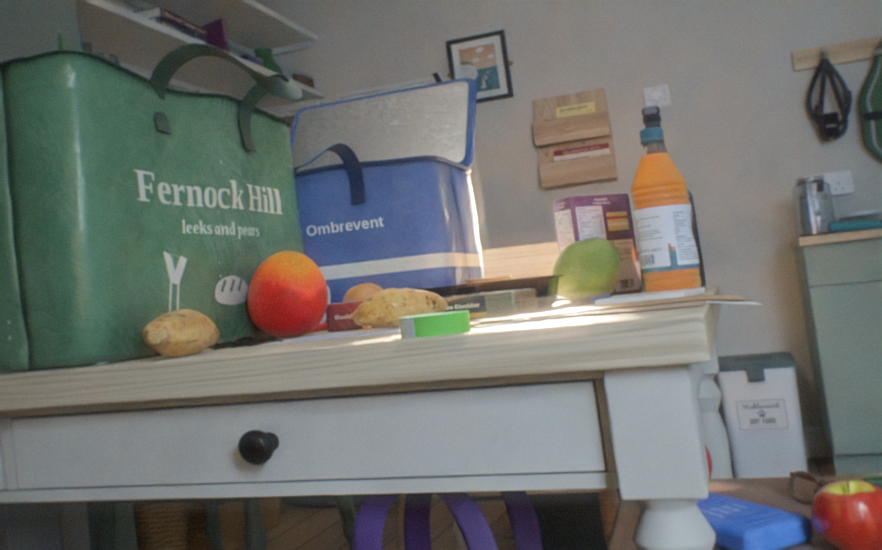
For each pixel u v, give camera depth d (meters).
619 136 3.160
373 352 0.692
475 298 0.992
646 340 0.621
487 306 0.988
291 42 3.557
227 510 2.493
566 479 0.680
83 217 0.802
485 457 0.700
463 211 1.423
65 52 0.819
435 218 1.281
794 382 2.651
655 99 3.081
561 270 1.266
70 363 0.797
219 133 1.015
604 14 3.181
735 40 3.028
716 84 3.048
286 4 3.622
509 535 2.389
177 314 0.802
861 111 2.848
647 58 3.128
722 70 3.042
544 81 3.254
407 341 0.683
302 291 0.968
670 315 0.627
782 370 2.651
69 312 0.793
